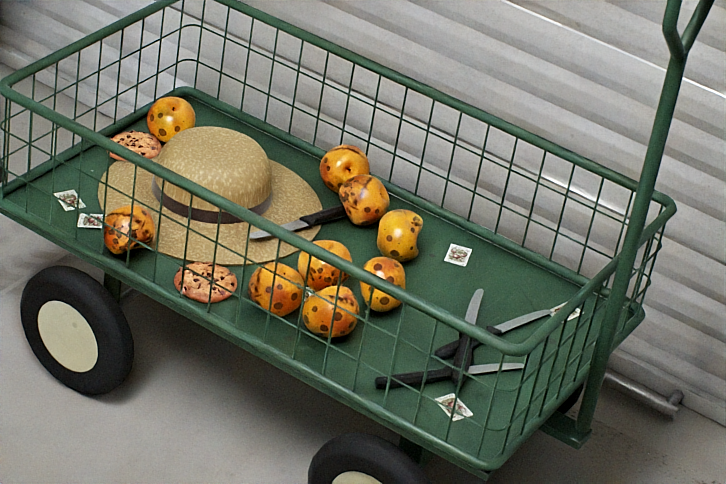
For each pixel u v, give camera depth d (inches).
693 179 105.72
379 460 92.07
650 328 111.70
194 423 104.14
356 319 94.58
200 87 125.24
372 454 92.28
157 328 111.03
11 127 127.80
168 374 107.49
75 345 102.83
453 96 113.51
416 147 116.28
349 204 103.21
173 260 94.47
